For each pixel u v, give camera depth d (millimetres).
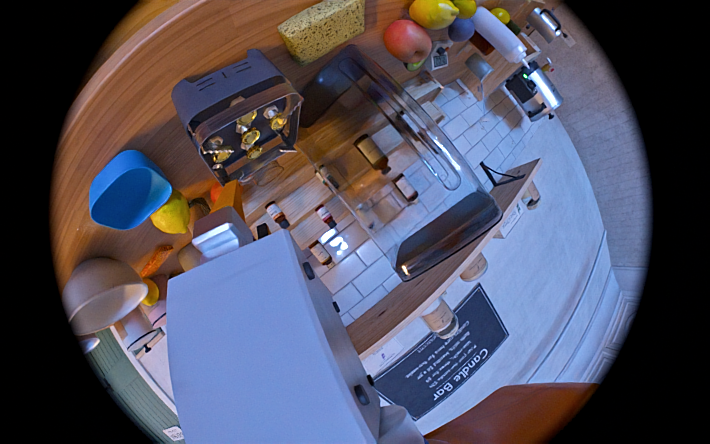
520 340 765
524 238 816
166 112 156
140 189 191
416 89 537
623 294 743
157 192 206
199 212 330
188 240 447
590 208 955
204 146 143
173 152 211
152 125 152
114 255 223
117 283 177
